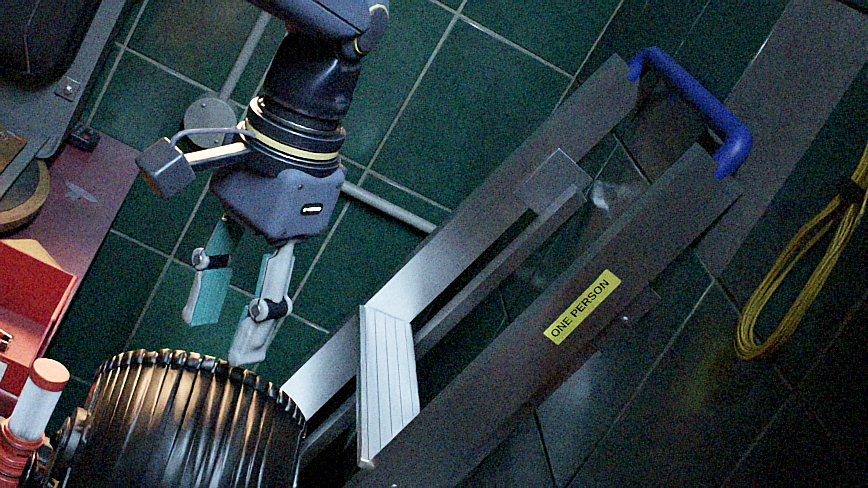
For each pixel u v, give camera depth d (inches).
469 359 58.94
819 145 36.72
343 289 68.54
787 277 34.97
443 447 42.76
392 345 53.85
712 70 47.43
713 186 39.90
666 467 36.41
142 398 29.44
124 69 62.07
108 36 50.43
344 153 65.14
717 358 36.67
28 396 34.52
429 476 43.19
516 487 46.27
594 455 41.35
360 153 65.22
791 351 32.96
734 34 47.00
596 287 40.81
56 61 51.09
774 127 40.39
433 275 56.07
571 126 53.26
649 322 42.27
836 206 32.57
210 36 61.78
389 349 53.32
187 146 64.18
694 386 37.18
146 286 67.43
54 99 54.48
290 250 27.93
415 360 56.35
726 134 40.32
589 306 41.09
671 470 36.04
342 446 72.98
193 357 30.13
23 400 34.67
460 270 56.05
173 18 61.19
